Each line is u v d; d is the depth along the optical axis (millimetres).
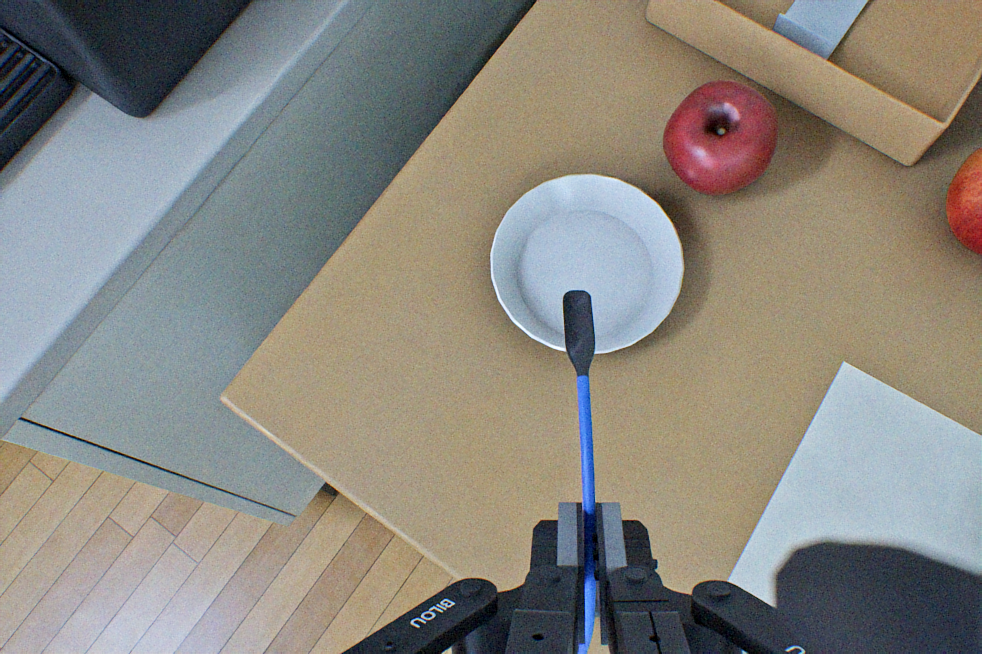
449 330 542
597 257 547
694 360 528
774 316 533
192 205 599
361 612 1364
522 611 185
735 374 524
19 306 561
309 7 614
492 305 545
